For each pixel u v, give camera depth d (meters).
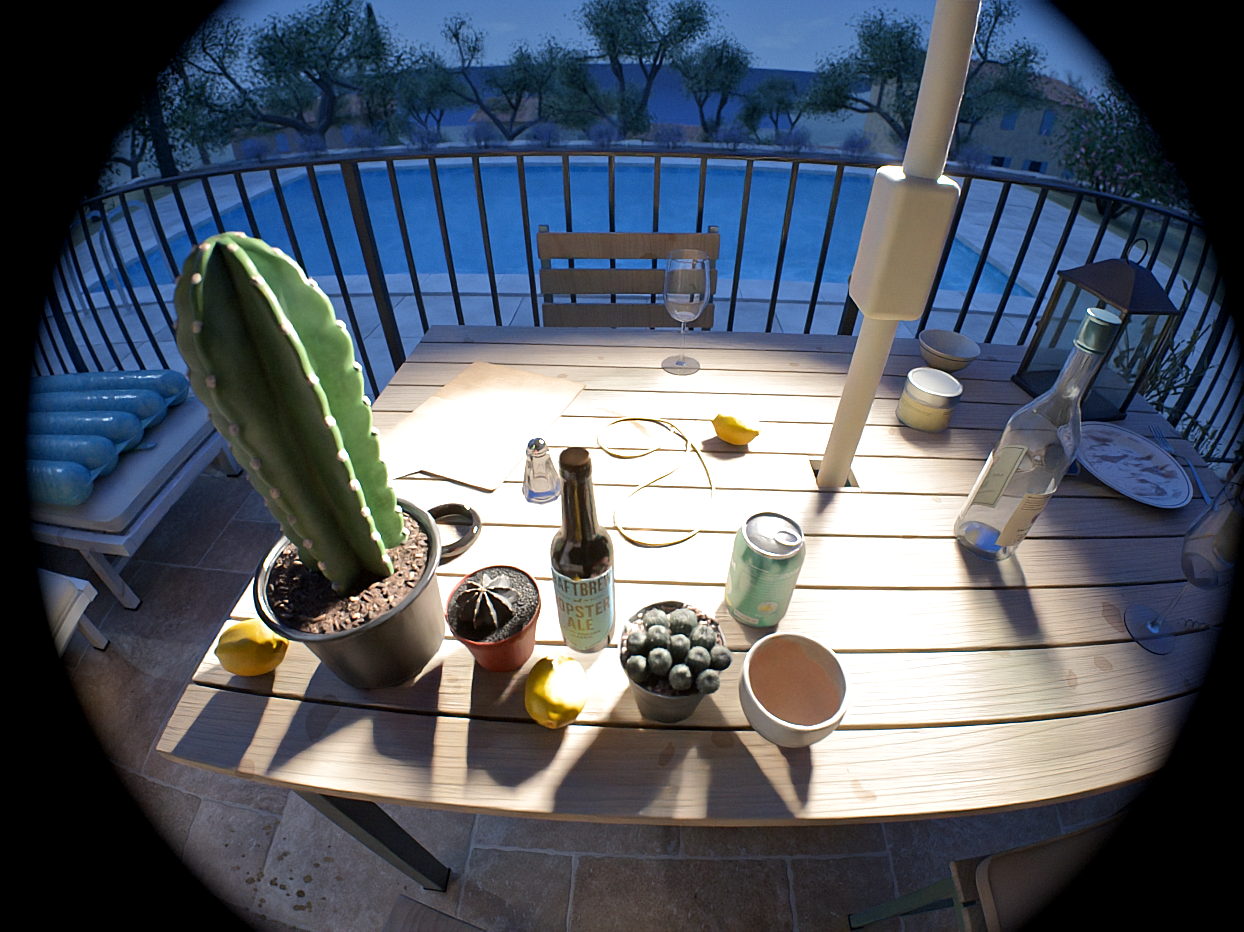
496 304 1.461
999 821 0.978
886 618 0.538
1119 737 0.422
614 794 0.408
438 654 0.502
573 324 1.289
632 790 0.411
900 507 0.666
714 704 0.468
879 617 0.539
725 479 0.704
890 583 0.573
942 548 0.612
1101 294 0.720
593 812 0.397
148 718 1.094
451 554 0.587
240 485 1.753
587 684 0.482
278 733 0.431
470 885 0.909
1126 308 0.683
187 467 1.377
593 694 0.475
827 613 0.544
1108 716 0.440
